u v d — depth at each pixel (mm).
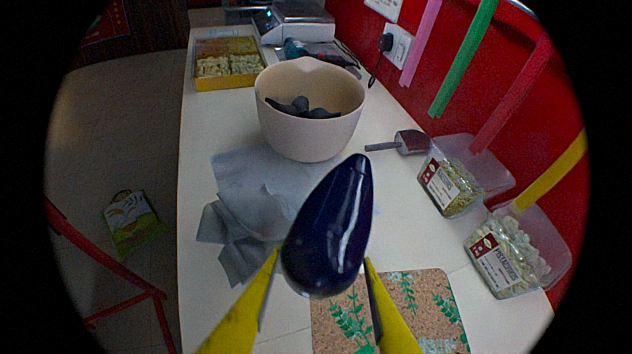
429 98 602
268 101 451
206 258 375
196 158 503
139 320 991
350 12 870
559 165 293
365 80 794
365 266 193
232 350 112
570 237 331
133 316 996
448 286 382
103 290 1039
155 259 1182
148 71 2327
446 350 319
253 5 1149
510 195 441
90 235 1201
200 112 601
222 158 510
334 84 553
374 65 803
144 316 1006
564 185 336
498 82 419
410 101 673
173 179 1512
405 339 130
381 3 686
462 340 328
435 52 548
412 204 486
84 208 1297
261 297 149
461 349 320
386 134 622
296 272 181
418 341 325
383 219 457
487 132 402
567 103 305
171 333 982
